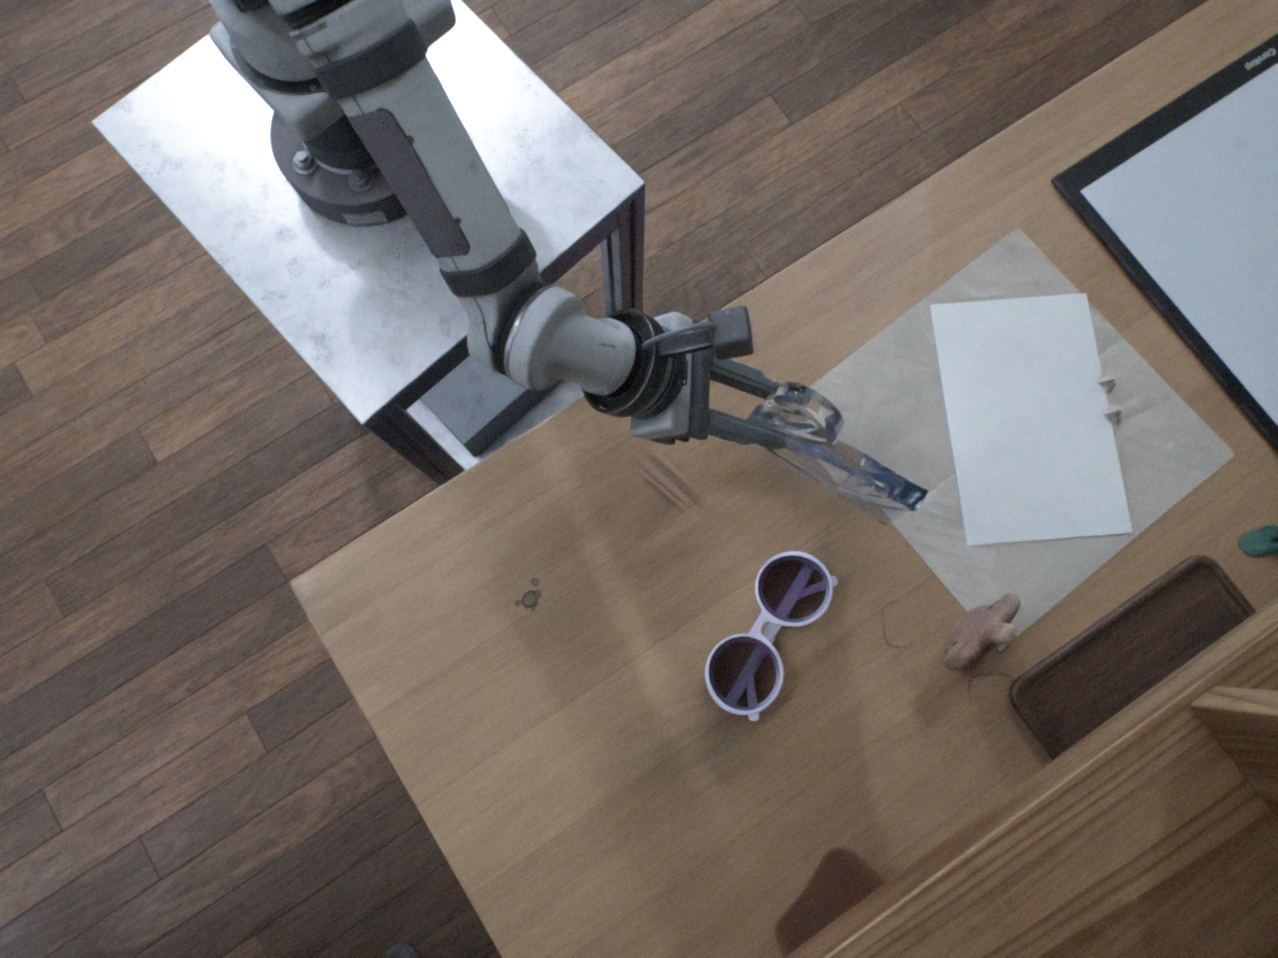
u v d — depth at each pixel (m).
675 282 1.743
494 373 1.443
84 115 1.821
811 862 0.684
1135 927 0.262
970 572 0.729
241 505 1.654
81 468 1.670
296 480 1.664
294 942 1.501
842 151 1.800
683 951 0.672
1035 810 0.269
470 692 0.711
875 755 0.700
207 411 1.692
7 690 1.587
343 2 0.380
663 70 1.839
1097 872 0.265
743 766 0.699
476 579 0.730
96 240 1.765
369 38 0.389
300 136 0.753
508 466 0.749
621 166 0.919
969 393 0.759
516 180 0.916
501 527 0.739
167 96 0.937
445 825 0.691
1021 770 0.698
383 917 1.508
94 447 1.678
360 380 0.872
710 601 0.725
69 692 1.586
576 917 0.677
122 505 1.655
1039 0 1.869
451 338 0.881
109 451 1.677
